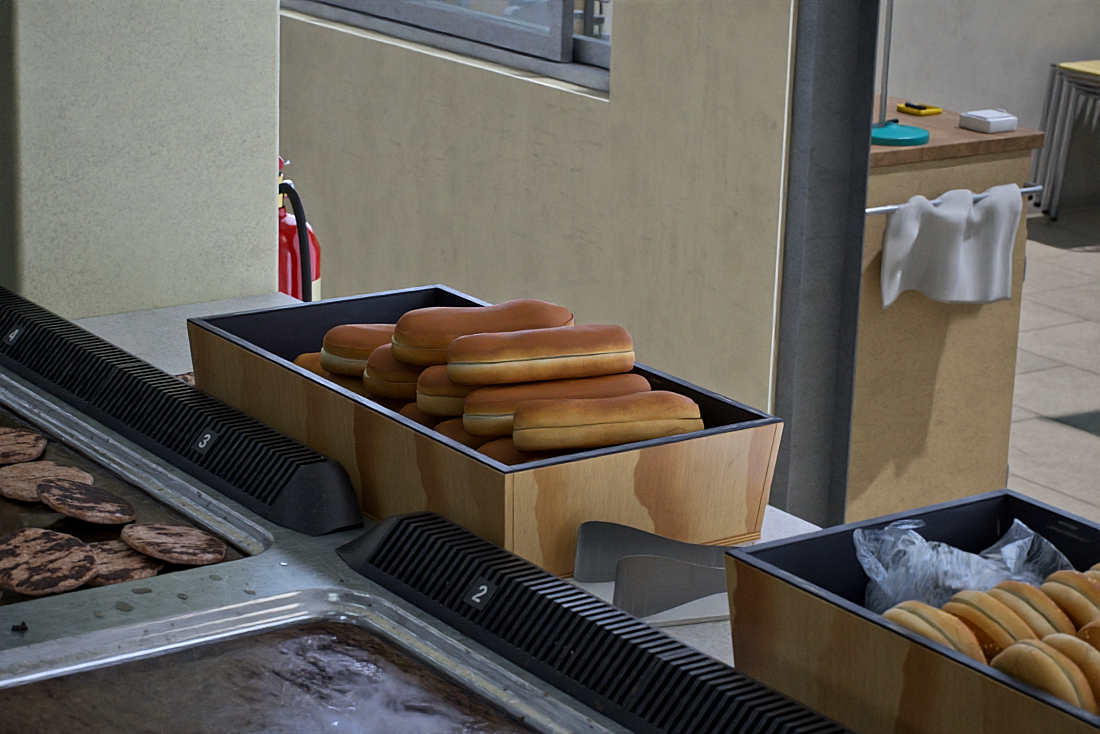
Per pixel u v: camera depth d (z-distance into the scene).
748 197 4.519
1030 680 2.014
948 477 5.020
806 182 4.409
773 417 2.669
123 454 2.864
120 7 3.396
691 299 4.690
